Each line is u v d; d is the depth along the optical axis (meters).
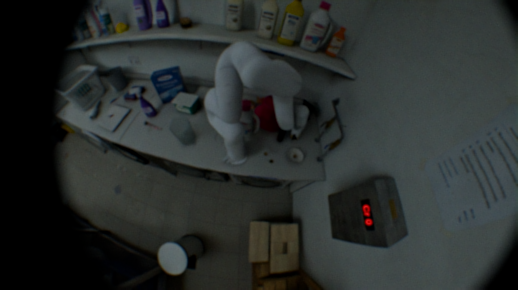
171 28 0.383
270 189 1.420
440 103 0.228
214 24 0.531
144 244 0.484
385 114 0.431
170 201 0.888
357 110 0.604
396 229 0.233
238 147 0.524
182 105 0.615
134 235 0.469
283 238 0.782
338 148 0.715
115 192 0.552
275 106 0.487
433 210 0.193
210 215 1.004
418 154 0.281
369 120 0.514
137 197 0.700
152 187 0.857
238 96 0.327
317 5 0.509
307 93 1.046
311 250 0.702
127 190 0.662
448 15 0.150
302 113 0.583
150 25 0.329
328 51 0.666
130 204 0.612
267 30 0.497
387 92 0.428
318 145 0.917
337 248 0.487
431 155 0.241
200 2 0.406
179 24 0.439
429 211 0.202
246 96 0.972
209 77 0.842
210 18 0.500
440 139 0.223
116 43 0.330
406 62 0.338
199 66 0.748
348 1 0.475
